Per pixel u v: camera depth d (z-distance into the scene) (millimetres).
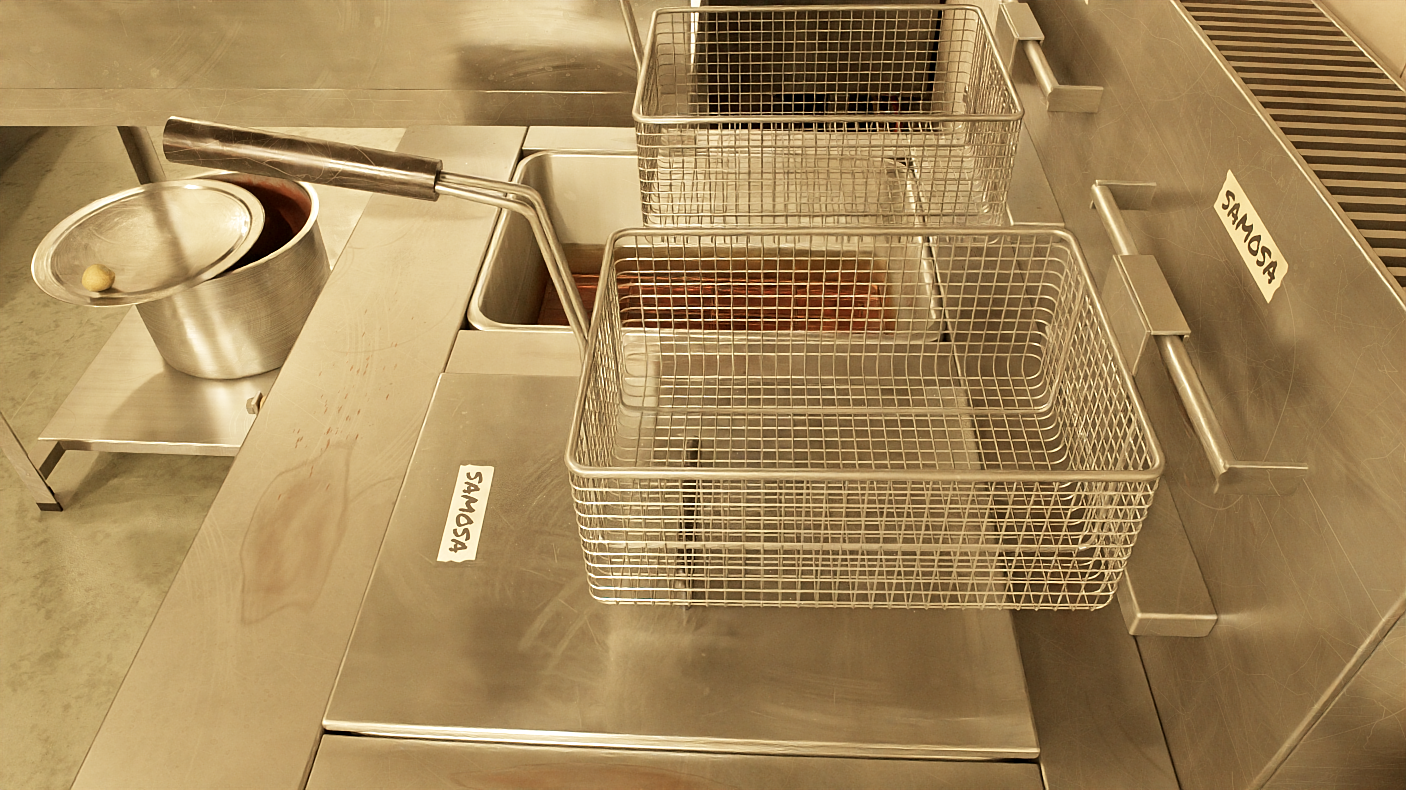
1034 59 780
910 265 1012
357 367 839
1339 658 426
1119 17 705
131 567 1750
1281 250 485
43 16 1189
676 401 794
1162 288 554
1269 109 514
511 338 867
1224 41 575
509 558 681
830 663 621
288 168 510
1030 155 895
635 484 730
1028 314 892
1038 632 650
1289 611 468
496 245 969
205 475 1911
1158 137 635
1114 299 576
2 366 2143
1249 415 512
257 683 621
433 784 575
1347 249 430
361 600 668
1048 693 618
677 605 652
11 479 1901
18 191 2669
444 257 954
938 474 500
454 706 599
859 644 631
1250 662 502
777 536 695
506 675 615
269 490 739
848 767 583
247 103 1266
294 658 635
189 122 506
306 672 628
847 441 762
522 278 1076
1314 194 457
